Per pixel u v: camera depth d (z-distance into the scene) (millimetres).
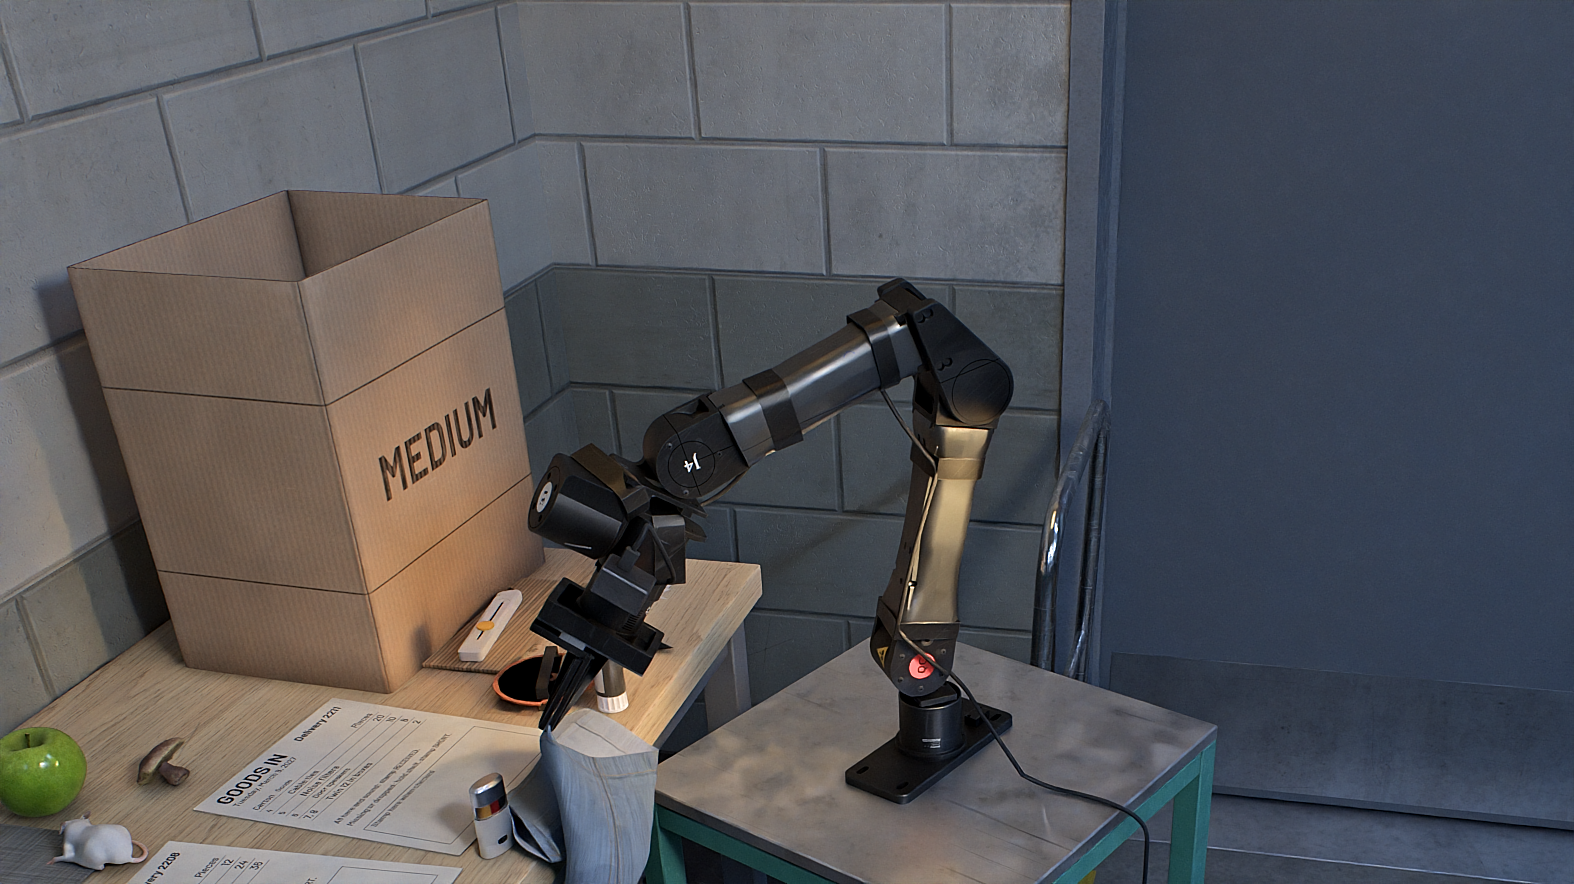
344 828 1423
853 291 2563
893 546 2785
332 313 1467
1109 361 2677
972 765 1538
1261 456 2723
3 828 1431
